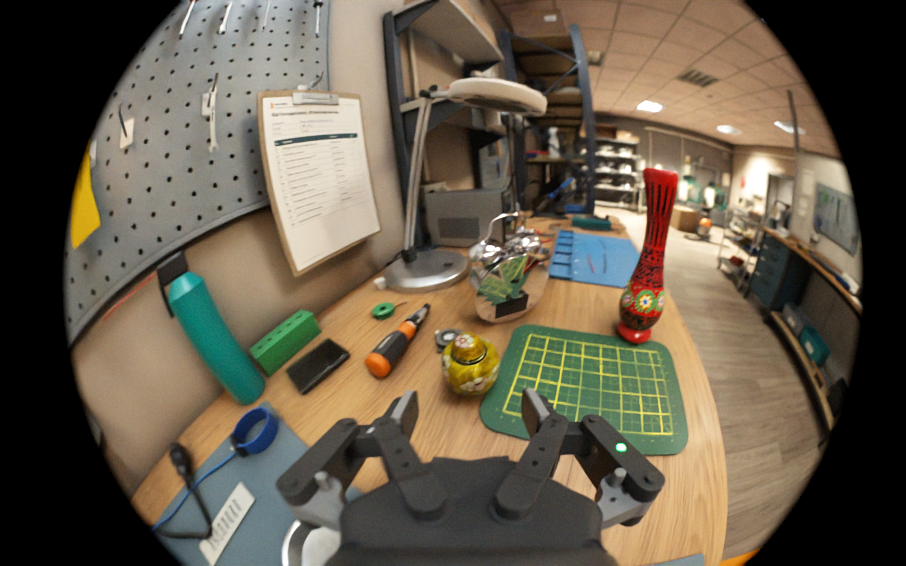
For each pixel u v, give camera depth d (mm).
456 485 59
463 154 915
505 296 314
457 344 210
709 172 3671
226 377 179
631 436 152
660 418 155
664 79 1584
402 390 251
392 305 404
